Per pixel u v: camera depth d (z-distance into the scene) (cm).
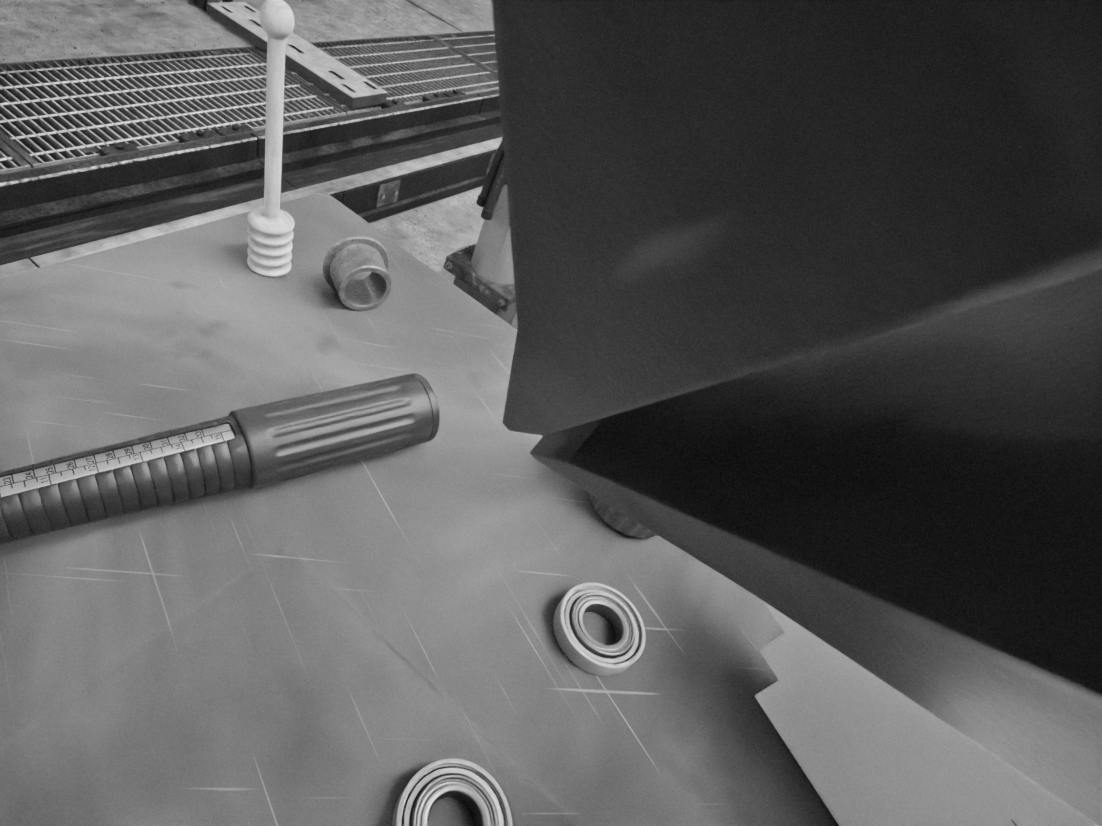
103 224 165.5
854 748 18.7
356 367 27.3
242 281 29.1
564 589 22.7
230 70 255.3
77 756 15.6
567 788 18.2
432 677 19.3
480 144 238.6
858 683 18.3
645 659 21.7
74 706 16.3
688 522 5.3
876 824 18.5
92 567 18.7
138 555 19.3
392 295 31.4
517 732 18.9
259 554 20.4
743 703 21.6
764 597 5.2
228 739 16.7
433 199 226.1
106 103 212.6
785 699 20.7
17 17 235.4
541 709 19.5
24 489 17.3
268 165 26.5
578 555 23.8
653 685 21.1
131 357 24.4
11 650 16.8
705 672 22.0
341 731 17.6
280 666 18.3
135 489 18.6
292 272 30.5
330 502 22.4
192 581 19.3
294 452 20.8
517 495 25.0
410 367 28.3
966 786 16.1
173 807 15.5
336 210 35.2
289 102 251.7
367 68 295.3
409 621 20.3
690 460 5.7
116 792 15.4
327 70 266.5
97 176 170.9
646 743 19.7
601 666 20.3
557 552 23.7
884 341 5.2
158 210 175.7
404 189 212.1
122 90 224.4
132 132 205.6
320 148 224.3
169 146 198.8
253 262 29.6
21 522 17.3
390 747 17.7
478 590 21.7
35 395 22.1
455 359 29.5
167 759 16.1
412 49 330.5
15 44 221.7
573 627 20.9
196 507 20.9
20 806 14.7
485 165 241.4
